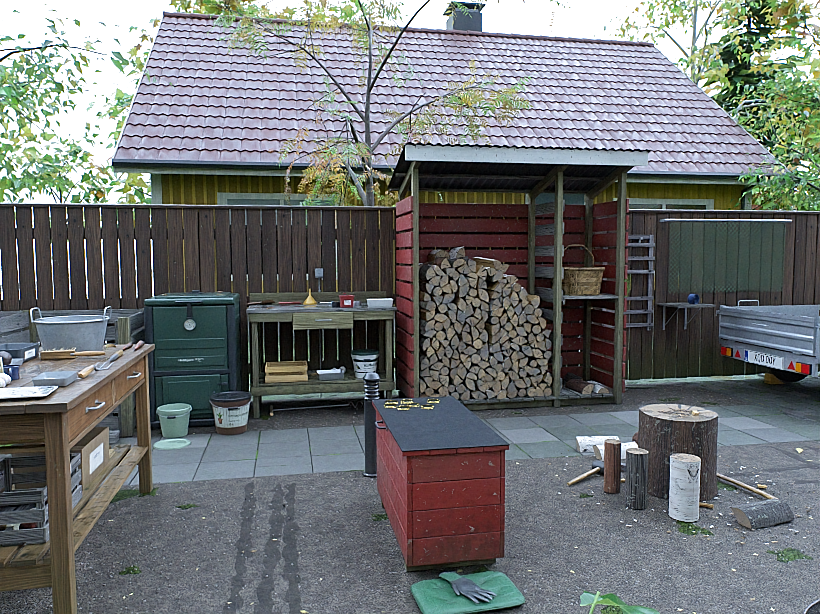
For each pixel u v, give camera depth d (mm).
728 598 2499
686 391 6260
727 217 6633
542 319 5559
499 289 5461
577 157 5282
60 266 5479
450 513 2647
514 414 5390
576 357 6348
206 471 3985
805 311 6456
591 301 6251
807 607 2408
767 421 5122
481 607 2389
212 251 5700
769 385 6510
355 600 2493
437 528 2642
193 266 5681
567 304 6287
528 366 5563
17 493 2351
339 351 5979
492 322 5475
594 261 6175
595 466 3912
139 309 5556
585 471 3959
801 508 3388
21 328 5406
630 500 3386
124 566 2780
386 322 5419
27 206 5381
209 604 2476
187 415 4757
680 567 2747
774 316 5566
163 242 5619
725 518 3260
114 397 2951
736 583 2614
